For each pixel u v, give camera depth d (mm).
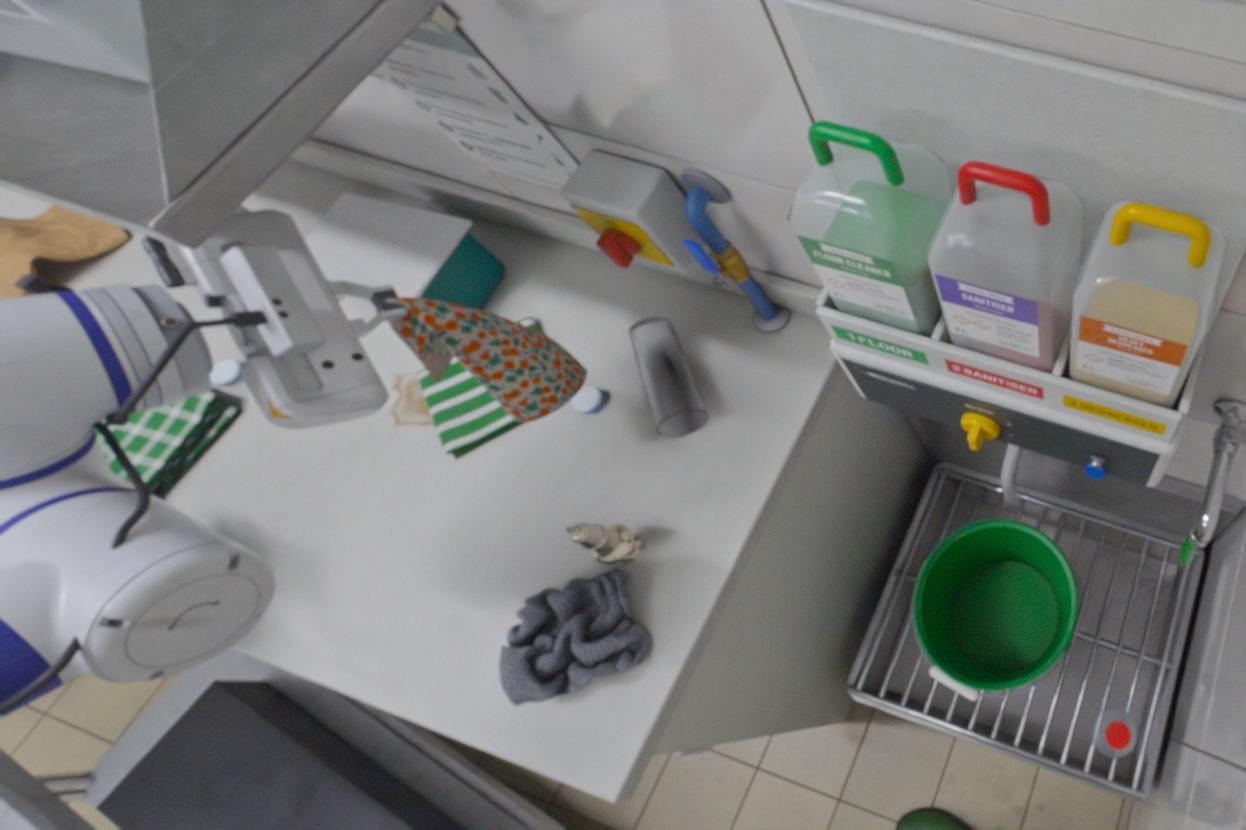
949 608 1369
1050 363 666
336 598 879
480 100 816
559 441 967
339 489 937
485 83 778
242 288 583
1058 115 534
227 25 500
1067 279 607
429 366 782
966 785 1582
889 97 576
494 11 662
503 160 943
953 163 627
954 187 659
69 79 545
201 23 488
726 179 806
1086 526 1620
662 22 601
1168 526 1445
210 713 1410
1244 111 477
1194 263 518
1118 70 495
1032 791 1580
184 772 1366
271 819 1335
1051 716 1324
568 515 925
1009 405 726
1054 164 585
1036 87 516
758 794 1572
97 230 1089
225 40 501
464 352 764
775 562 1023
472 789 1447
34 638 466
